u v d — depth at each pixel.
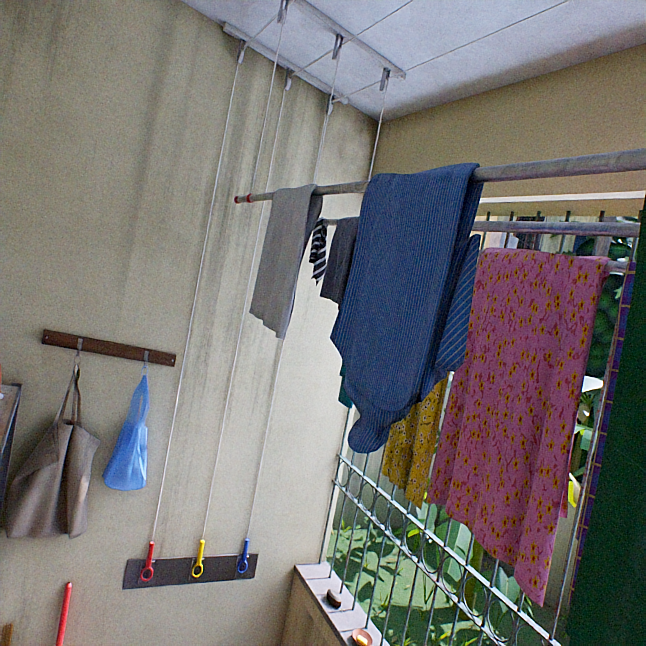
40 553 1.763
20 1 1.514
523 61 1.496
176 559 2.056
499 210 1.766
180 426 1.993
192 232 1.912
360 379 0.823
